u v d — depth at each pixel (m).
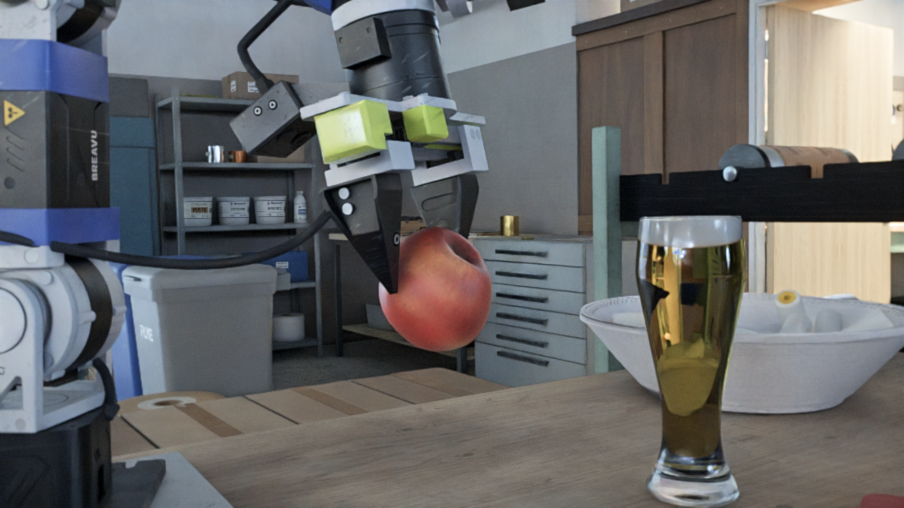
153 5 6.022
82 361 0.518
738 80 4.080
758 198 1.383
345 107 0.399
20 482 0.488
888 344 0.756
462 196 0.506
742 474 0.628
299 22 6.616
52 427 0.497
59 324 0.488
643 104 4.618
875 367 0.787
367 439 0.739
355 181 0.422
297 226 6.171
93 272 0.517
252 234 6.468
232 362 3.242
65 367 0.504
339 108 0.401
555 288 4.247
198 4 6.191
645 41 4.563
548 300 4.297
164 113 6.086
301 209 6.288
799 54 4.142
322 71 6.734
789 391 0.772
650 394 0.888
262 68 6.466
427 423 0.788
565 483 0.614
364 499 0.589
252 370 3.288
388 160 0.417
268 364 3.323
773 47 4.018
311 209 6.723
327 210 0.431
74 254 0.484
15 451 0.487
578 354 4.128
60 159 0.490
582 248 4.069
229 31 6.320
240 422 1.917
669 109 4.468
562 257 4.192
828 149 1.523
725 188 1.436
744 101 4.058
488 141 5.783
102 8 0.513
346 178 0.428
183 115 6.158
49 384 0.509
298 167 6.159
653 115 4.539
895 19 6.792
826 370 0.754
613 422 0.779
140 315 3.317
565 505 0.570
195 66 6.193
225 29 6.303
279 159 6.154
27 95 0.479
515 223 5.151
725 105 4.173
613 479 0.621
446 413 0.824
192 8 6.169
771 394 0.775
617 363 1.654
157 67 6.049
